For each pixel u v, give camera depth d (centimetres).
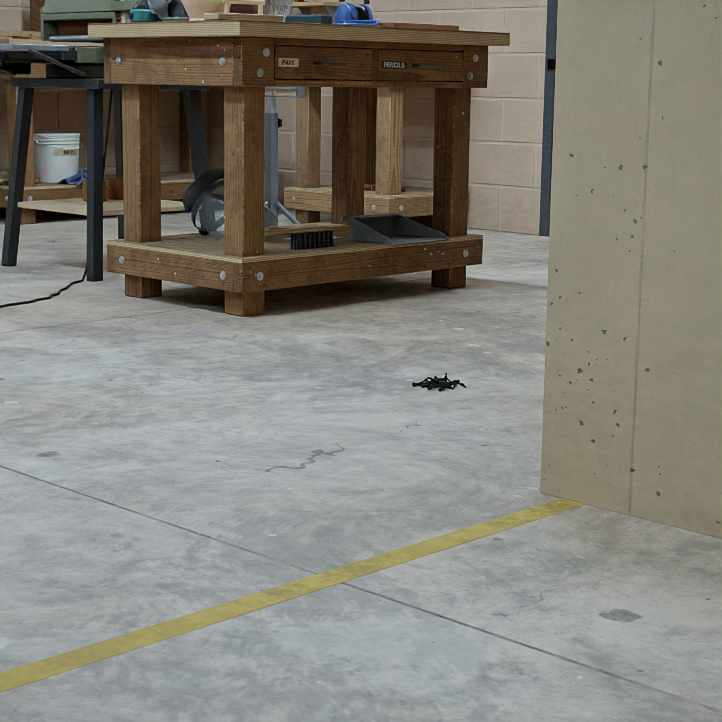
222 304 469.8
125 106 472.4
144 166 472.8
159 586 209.6
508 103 694.8
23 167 549.3
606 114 240.5
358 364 374.2
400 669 181.3
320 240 469.1
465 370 368.4
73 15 535.4
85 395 333.7
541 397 338.2
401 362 377.6
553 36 671.6
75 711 168.1
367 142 743.9
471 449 289.7
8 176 758.1
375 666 182.2
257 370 364.8
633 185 238.5
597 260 245.2
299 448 288.7
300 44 441.4
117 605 201.9
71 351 386.4
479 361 380.4
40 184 720.4
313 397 334.9
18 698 171.4
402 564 220.6
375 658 184.7
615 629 195.6
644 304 239.8
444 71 488.2
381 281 527.8
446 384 345.6
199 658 183.9
